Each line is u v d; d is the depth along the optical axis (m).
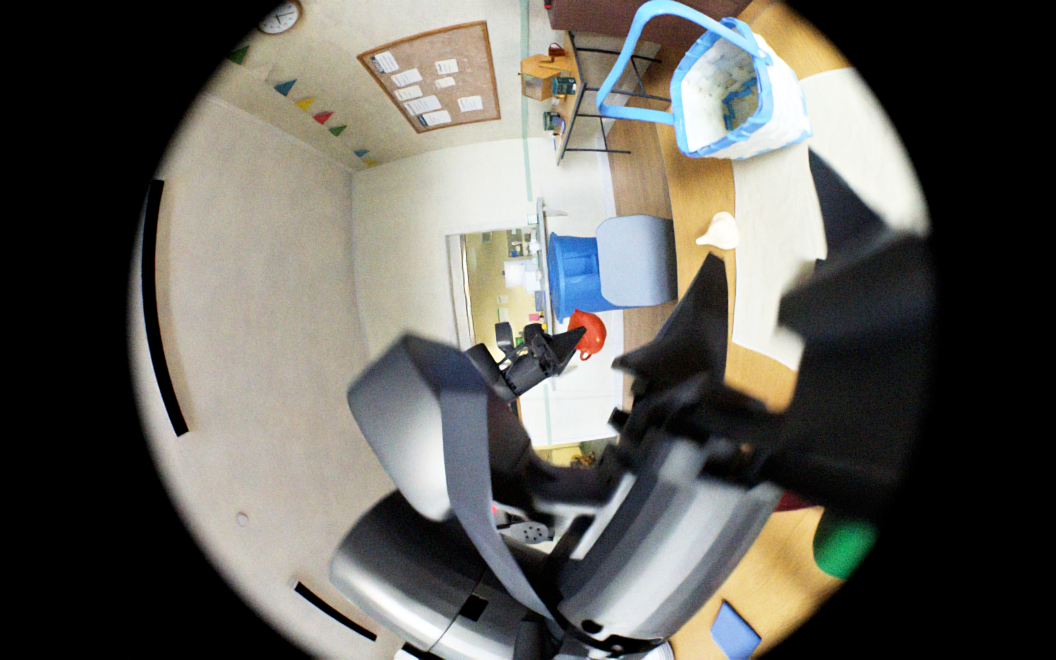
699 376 0.067
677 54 0.864
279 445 1.229
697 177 0.384
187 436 0.408
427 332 2.859
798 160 0.162
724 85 0.194
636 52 1.079
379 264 2.702
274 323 1.417
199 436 0.521
